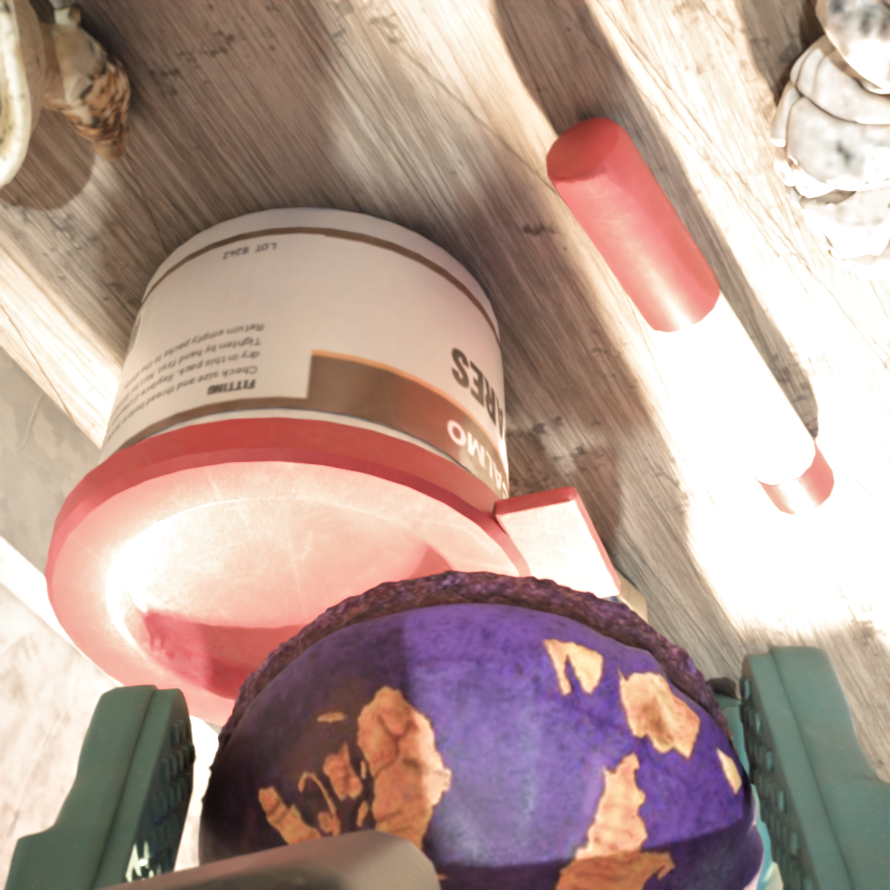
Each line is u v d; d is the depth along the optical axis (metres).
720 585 0.511
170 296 0.396
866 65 0.339
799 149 0.359
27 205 0.404
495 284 0.420
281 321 0.373
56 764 0.439
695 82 0.372
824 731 0.210
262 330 0.371
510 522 0.356
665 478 0.474
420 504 0.349
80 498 0.357
